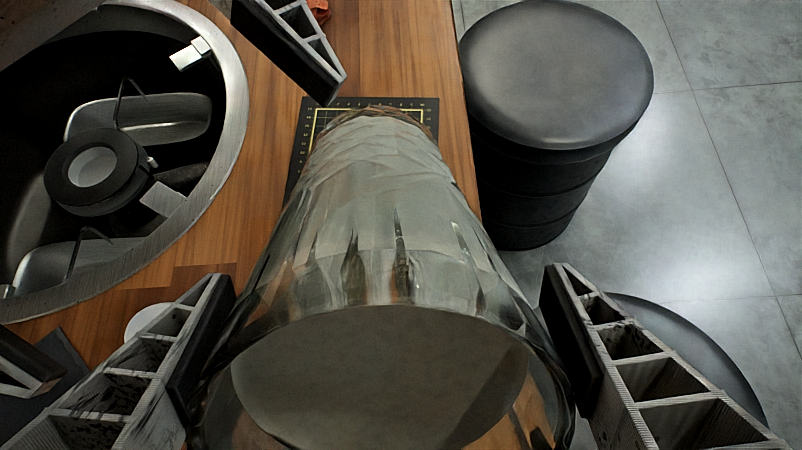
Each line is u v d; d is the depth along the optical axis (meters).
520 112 0.775
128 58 0.601
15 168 0.611
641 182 1.214
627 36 0.835
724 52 1.379
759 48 1.378
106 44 0.579
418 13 0.498
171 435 0.085
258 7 0.115
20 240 0.603
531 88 0.797
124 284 0.384
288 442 0.123
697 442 0.081
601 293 0.098
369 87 0.459
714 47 1.389
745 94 1.312
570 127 0.760
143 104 0.634
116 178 0.501
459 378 0.116
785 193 1.179
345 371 0.112
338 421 0.121
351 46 0.483
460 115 0.439
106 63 0.603
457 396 0.119
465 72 0.820
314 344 0.108
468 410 0.122
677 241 1.140
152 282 0.384
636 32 1.431
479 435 0.126
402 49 0.478
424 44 0.479
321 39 0.119
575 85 0.796
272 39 0.118
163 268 0.389
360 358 0.111
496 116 0.777
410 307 0.104
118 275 0.385
